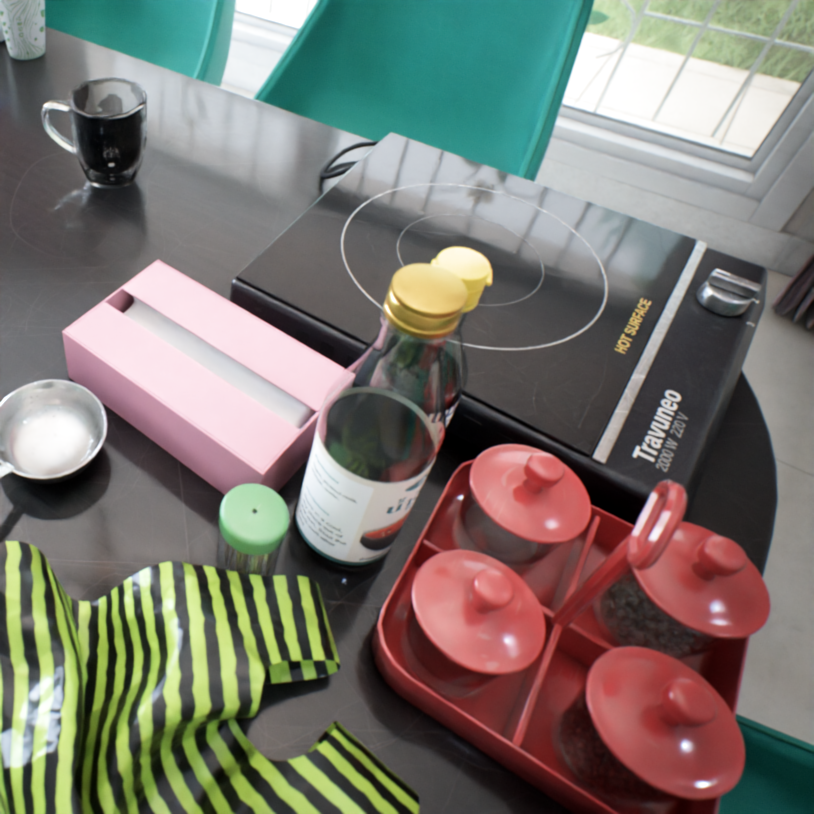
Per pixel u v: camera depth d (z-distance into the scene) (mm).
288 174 840
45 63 1052
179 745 426
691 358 556
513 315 589
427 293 352
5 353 664
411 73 1282
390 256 644
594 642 439
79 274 735
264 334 588
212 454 533
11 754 386
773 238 1710
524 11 1124
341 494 443
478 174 723
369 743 435
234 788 402
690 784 352
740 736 365
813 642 1164
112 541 532
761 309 625
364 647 474
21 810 368
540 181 1986
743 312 586
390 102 1325
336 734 408
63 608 443
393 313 360
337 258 645
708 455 530
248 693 403
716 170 1726
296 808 381
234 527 456
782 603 1208
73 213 805
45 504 555
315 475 460
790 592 1220
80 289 720
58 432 599
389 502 435
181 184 834
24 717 396
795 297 1588
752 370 1546
